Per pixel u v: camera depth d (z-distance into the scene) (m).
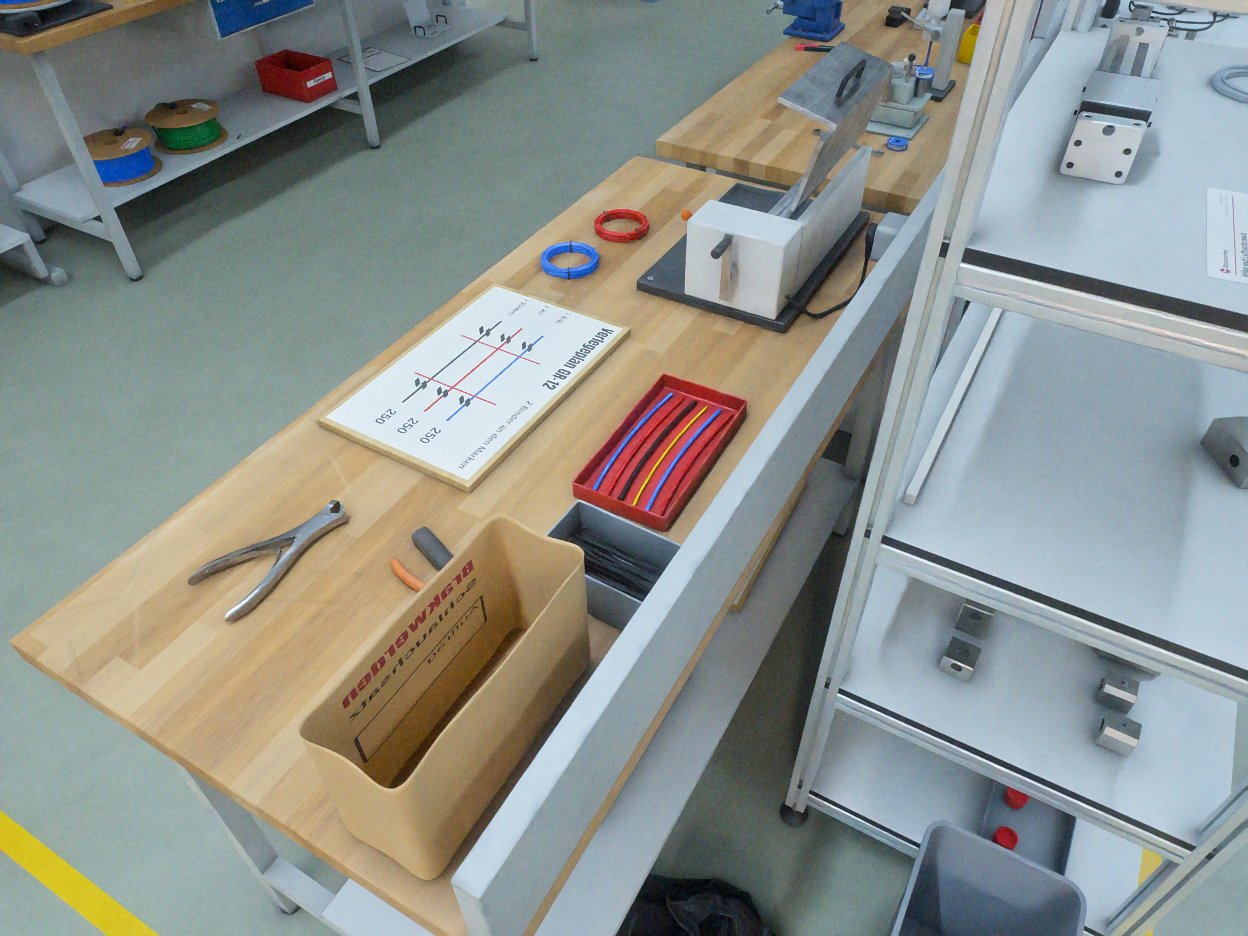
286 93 4.150
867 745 1.778
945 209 0.886
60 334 3.143
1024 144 1.079
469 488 1.261
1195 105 1.162
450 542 1.199
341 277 3.407
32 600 2.269
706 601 1.031
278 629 1.096
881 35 2.701
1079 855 1.614
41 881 1.752
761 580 2.012
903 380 1.034
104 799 1.876
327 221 3.738
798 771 1.689
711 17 5.696
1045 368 1.471
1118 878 1.584
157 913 1.707
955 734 1.399
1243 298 0.826
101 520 2.474
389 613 1.112
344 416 1.372
